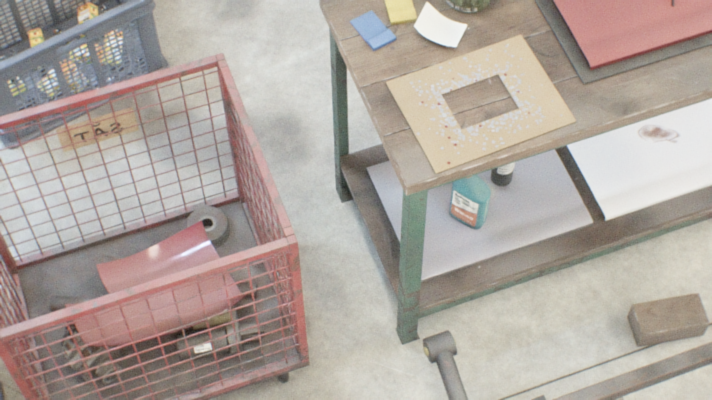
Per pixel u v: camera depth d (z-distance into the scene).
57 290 3.464
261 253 2.786
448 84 2.932
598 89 2.930
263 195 3.061
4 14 3.950
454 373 3.128
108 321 3.279
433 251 3.461
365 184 3.600
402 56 2.981
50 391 3.304
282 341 3.383
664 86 2.935
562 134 2.861
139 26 3.818
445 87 2.927
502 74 2.948
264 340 3.384
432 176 2.800
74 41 3.709
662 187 3.573
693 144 3.649
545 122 2.874
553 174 3.591
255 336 3.125
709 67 2.965
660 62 2.973
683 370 3.154
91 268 3.501
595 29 2.990
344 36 3.013
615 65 2.960
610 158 3.621
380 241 3.500
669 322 3.477
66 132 3.123
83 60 3.788
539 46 2.998
